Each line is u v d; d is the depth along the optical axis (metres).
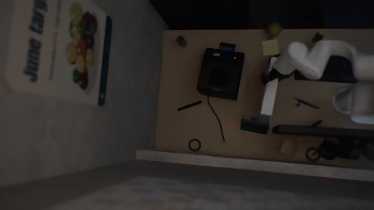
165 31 1.664
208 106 1.568
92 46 0.954
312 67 1.001
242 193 0.734
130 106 1.278
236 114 1.532
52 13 0.760
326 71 1.439
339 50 1.014
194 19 1.623
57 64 0.789
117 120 1.161
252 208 0.588
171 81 1.627
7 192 0.587
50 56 0.760
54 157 0.798
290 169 1.205
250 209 0.579
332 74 1.436
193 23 1.684
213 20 1.618
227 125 1.536
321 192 0.835
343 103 1.322
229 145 1.523
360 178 1.147
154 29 1.533
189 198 0.638
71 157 0.874
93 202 0.550
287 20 2.252
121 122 1.198
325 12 1.764
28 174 0.707
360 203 0.712
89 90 0.949
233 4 1.402
